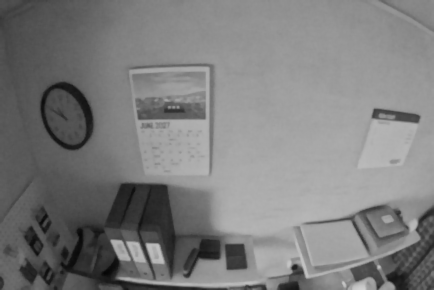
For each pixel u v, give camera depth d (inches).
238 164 34.87
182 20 24.14
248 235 43.93
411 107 30.80
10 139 25.38
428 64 26.34
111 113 29.47
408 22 22.75
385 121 31.11
